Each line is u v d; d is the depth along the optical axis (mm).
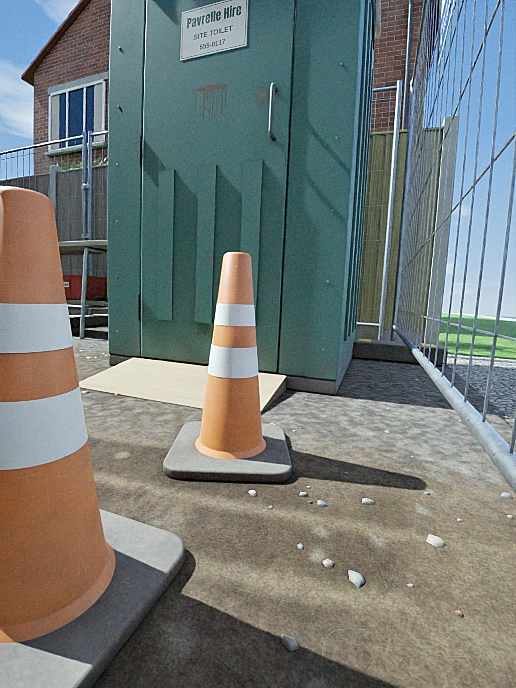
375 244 2848
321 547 489
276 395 1225
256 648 336
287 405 1160
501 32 459
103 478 647
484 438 400
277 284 1320
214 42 1294
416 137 1745
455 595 407
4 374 304
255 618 371
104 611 346
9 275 302
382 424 1011
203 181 1368
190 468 661
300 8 1177
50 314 327
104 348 2169
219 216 1370
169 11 1343
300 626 363
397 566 455
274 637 349
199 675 307
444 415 1115
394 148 2404
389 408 1159
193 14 1310
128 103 1460
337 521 550
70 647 305
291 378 1348
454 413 1140
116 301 1598
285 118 1238
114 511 549
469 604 394
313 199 1242
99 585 371
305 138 1226
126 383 1286
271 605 389
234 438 714
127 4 1409
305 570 444
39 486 319
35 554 317
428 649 338
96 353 1979
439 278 2689
